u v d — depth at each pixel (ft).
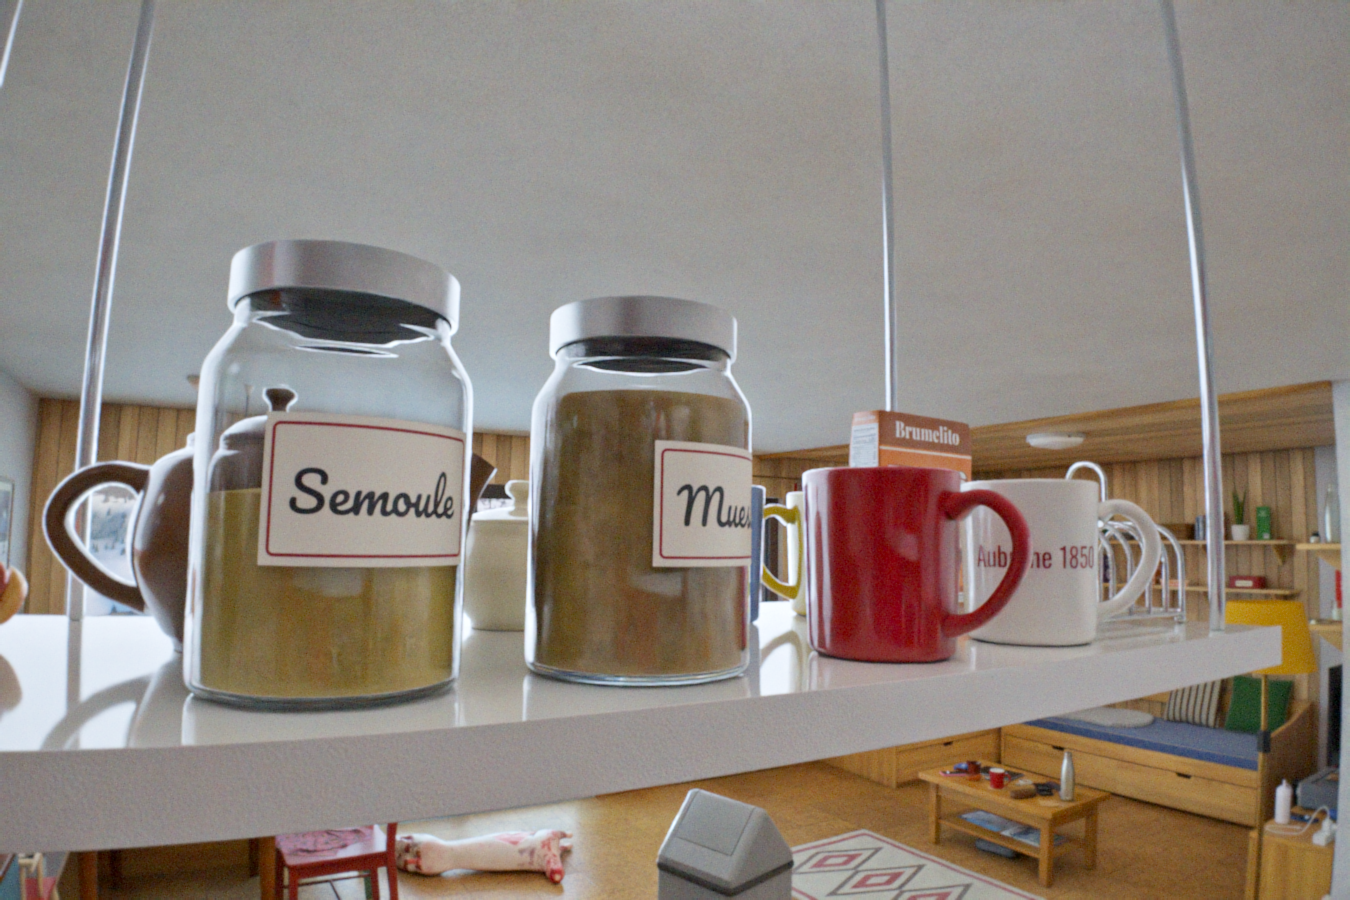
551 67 3.590
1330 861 9.382
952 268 6.188
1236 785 15.060
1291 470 16.953
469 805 0.781
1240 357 8.697
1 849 0.579
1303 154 3.994
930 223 5.313
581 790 0.841
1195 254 1.769
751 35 3.324
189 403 13.547
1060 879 13.024
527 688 1.002
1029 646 1.463
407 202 5.120
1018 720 1.201
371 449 0.861
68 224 5.345
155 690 0.889
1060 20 3.094
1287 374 9.458
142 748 0.644
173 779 0.653
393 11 3.159
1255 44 3.097
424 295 0.947
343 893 12.204
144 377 11.165
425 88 3.762
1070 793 13.168
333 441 0.843
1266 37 3.037
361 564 0.846
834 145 4.281
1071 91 3.620
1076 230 5.316
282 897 10.828
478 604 1.563
